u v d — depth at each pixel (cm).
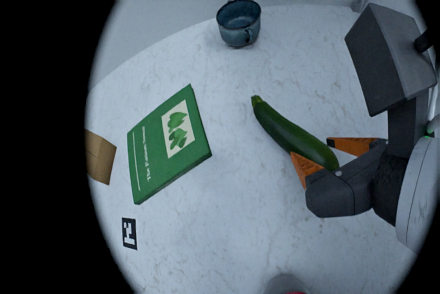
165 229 23.4
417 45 5.6
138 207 24.2
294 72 35.2
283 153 28.9
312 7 45.7
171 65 36.4
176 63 36.6
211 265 22.0
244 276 21.6
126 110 32.0
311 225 24.7
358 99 33.4
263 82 34.1
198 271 21.4
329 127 30.8
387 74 5.9
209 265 22.0
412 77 5.2
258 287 21.0
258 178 27.4
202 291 20.1
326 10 45.7
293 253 23.1
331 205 10.3
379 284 19.4
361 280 20.3
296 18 42.7
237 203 25.9
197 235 23.6
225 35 34.0
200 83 34.1
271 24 41.3
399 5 29.6
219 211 25.3
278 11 43.8
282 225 24.7
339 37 40.7
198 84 34.0
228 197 26.2
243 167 28.0
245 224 24.7
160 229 23.3
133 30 32.7
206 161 28.2
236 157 28.6
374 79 6.9
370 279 20.1
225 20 38.4
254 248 23.4
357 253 22.4
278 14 43.2
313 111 31.9
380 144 13.5
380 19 5.4
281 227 24.6
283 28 40.7
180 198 25.7
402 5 28.4
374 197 9.0
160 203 25.0
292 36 39.6
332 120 31.3
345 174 11.3
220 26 32.6
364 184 9.4
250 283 21.2
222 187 26.7
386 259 21.1
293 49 37.8
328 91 33.7
